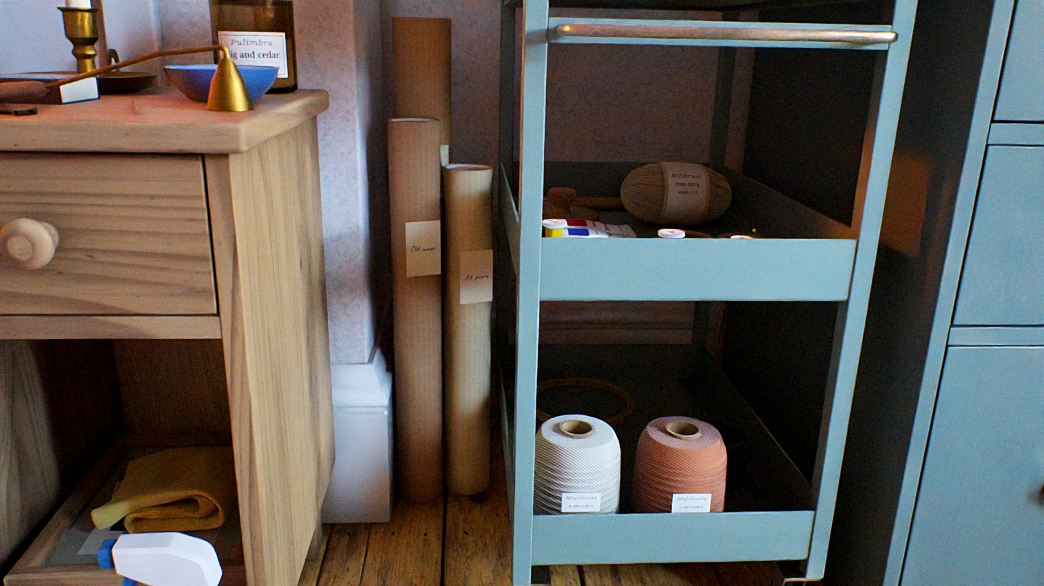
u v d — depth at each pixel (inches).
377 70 44.67
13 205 22.11
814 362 38.92
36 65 34.66
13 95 23.41
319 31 35.30
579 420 34.56
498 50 47.67
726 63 44.75
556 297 29.20
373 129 42.76
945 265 28.44
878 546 32.88
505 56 43.92
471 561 39.08
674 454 32.69
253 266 24.53
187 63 35.38
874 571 33.19
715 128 45.86
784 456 37.32
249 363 24.09
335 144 36.84
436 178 39.13
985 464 31.11
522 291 28.95
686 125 49.72
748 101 49.49
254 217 24.64
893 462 31.73
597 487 32.90
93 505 32.08
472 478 44.47
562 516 32.06
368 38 40.51
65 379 32.92
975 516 31.83
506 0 40.53
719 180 40.51
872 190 28.58
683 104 49.31
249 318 24.09
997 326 29.43
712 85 49.06
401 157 38.19
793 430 41.40
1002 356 29.70
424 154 38.22
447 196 40.04
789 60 41.97
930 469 31.02
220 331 23.60
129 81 29.24
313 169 34.20
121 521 31.06
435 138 38.48
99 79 28.40
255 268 24.77
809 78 39.53
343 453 40.63
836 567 36.59
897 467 31.44
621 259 28.89
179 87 26.55
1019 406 30.40
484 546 40.25
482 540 40.73
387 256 50.54
